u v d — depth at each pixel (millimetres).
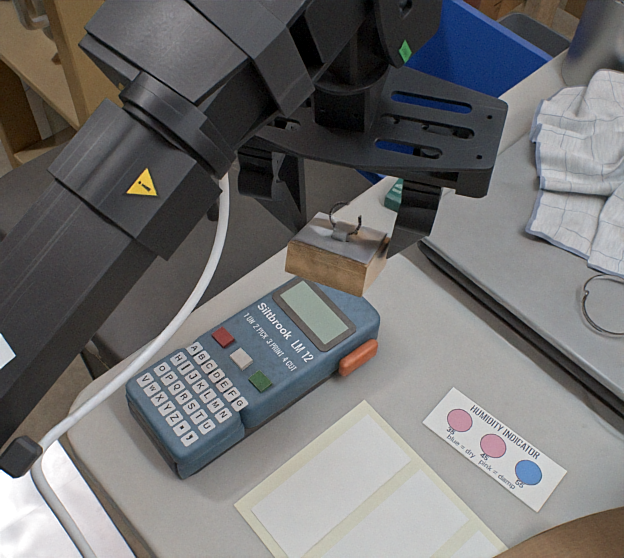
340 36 302
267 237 921
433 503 631
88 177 279
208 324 722
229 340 657
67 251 278
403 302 742
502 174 777
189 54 277
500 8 1886
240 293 742
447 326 729
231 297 739
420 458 653
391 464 648
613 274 707
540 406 686
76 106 1123
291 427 666
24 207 939
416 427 670
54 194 286
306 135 383
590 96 814
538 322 680
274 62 278
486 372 703
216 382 644
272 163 412
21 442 281
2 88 1456
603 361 660
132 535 1350
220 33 276
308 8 275
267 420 663
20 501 708
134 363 322
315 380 670
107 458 647
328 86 352
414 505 630
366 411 676
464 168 369
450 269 738
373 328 678
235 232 921
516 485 643
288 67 286
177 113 270
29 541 689
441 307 740
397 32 324
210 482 637
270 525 617
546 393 693
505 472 649
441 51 1304
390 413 677
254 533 616
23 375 270
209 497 631
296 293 689
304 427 667
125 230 271
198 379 640
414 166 371
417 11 327
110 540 690
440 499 633
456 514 627
